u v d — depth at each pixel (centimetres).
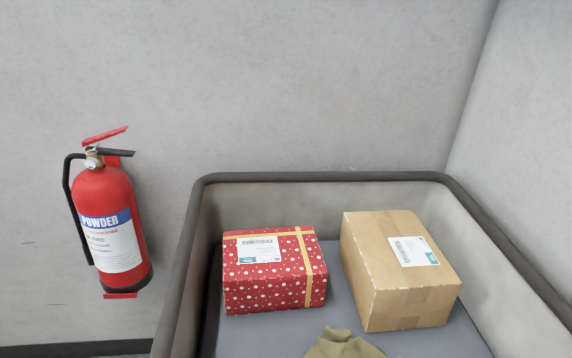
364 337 82.3
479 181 95.0
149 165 102.7
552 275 71.9
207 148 101.4
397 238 89.5
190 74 90.0
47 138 95.7
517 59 80.8
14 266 118.5
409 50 91.4
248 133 100.0
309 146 103.9
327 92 95.6
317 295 86.4
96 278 124.5
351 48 89.9
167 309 59.4
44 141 96.1
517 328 75.6
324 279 83.8
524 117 78.9
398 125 102.7
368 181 101.9
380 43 89.9
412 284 76.8
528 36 77.6
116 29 83.0
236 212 104.5
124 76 88.8
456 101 100.2
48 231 112.1
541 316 68.9
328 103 97.3
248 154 103.6
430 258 83.9
